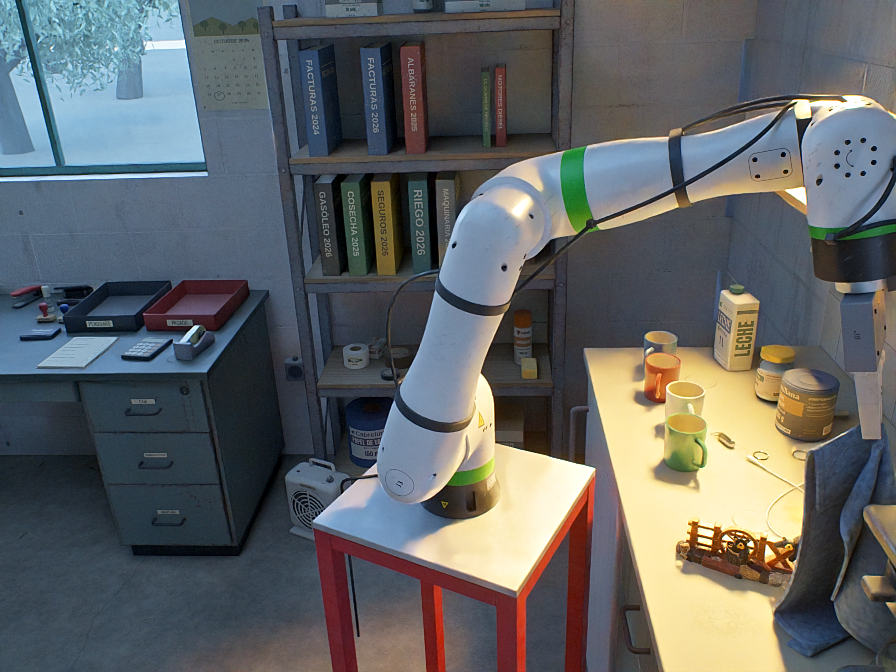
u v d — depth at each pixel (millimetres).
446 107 2674
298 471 2752
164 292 2866
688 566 1273
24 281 3040
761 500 1427
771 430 1646
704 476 1503
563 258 2508
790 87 2226
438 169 2412
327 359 3045
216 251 2942
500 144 2462
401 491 1187
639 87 2611
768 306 2429
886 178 837
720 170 1019
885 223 839
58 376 2369
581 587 1611
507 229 971
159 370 2356
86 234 2941
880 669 871
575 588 1620
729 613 1175
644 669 1338
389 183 2466
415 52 2296
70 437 3332
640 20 2526
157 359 2429
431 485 1186
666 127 2661
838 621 1139
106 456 2509
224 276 2983
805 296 2137
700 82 2594
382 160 2411
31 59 2761
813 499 1015
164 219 2899
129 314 2781
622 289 2913
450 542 1335
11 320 2783
